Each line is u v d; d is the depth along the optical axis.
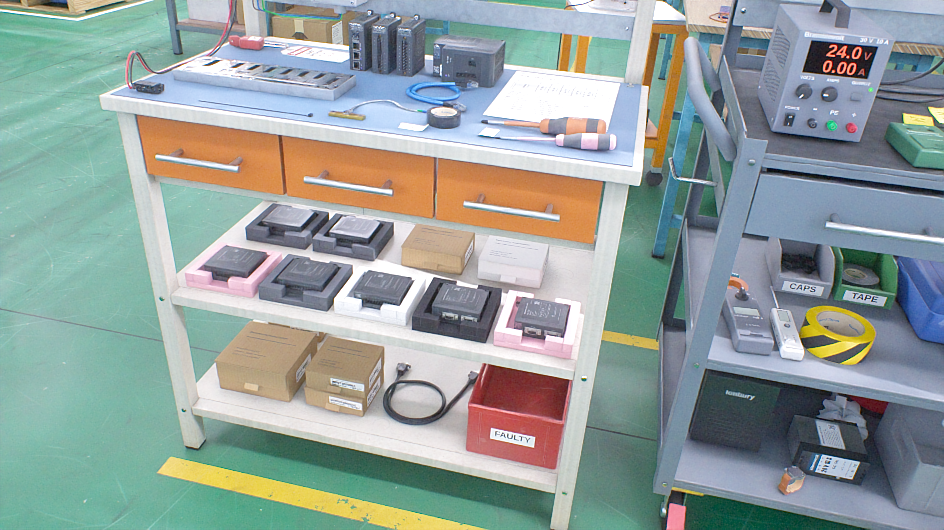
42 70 3.975
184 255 2.344
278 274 1.429
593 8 2.796
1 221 2.473
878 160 1.061
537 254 1.522
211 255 1.476
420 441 1.495
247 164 1.210
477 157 1.090
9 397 1.727
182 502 1.486
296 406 1.566
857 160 1.056
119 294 2.129
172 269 1.395
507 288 1.490
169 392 1.772
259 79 1.252
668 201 2.400
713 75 1.453
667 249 2.568
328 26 3.718
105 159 2.977
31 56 4.195
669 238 2.643
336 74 1.306
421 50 1.416
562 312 1.345
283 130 1.145
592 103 1.297
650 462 1.658
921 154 1.027
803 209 1.074
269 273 1.461
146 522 1.439
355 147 1.147
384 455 1.481
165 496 1.497
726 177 3.187
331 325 1.344
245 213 2.627
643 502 1.554
